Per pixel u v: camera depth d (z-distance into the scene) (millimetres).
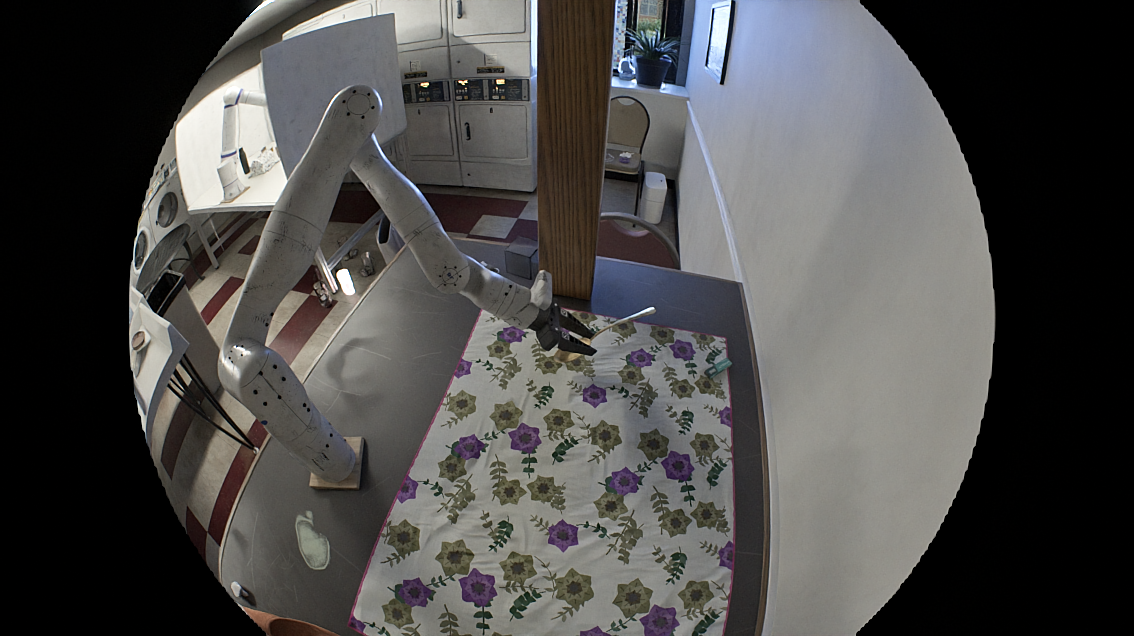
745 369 801
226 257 2664
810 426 545
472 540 538
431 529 545
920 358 297
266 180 2059
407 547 516
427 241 567
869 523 305
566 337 704
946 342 248
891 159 361
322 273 2154
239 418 1550
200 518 1027
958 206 213
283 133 1476
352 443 632
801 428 575
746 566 495
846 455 415
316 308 2191
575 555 527
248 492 525
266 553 444
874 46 308
